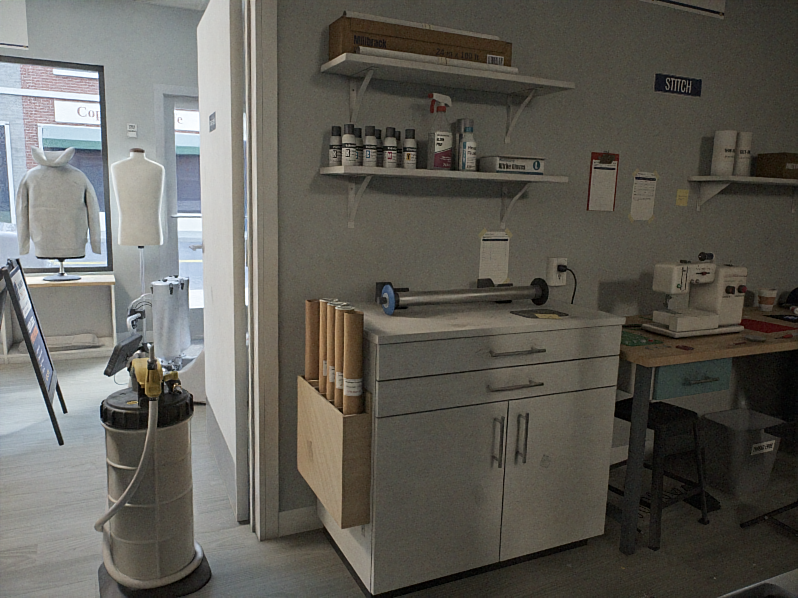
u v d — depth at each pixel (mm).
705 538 2426
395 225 2362
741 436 2703
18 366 4474
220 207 2498
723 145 2851
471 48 2216
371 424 1849
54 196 4542
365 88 2124
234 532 2374
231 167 2215
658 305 3026
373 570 1896
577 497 2213
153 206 4841
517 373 2010
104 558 1990
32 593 1986
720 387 2342
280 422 2291
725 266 2548
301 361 2288
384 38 2074
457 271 2511
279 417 2286
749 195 3179
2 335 4820
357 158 2174
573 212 2714
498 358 1968
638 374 2198
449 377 1900
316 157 2191
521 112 2520
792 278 3435
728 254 3182
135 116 4979
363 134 2251
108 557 1992
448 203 2444
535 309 2255
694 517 2586
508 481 2065
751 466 2764
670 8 2764
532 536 2150
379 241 2344
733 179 2791
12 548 2229
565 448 2151
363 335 1861
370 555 1907
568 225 2714
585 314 2196
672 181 2935
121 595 1953
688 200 3000
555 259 2655
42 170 4541
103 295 5079
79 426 3384
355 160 2087
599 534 2291
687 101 2895
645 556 2291
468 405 1956
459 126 2337
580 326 2082
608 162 2739
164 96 5111
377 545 1886
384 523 1884
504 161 2354
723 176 2800
